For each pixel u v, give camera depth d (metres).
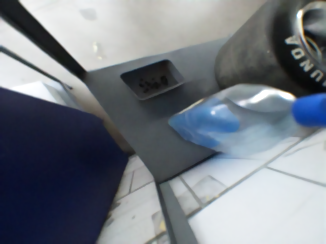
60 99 0.714
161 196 0.270
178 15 1.184
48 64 0.879
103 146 0.569
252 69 0.276
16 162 0.195
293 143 0.293
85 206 0.258
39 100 0.357
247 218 0.169
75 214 0.227
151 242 0.194
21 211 0.162
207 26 1.254
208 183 0.273
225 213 0.189
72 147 0.352
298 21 0.240
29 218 0.164
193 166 0.379
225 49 0.345
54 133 0.322
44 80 0.863
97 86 0.327
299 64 0.224
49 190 0.213
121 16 1.046
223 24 1.308
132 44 1.044
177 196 0.271
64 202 0.223
